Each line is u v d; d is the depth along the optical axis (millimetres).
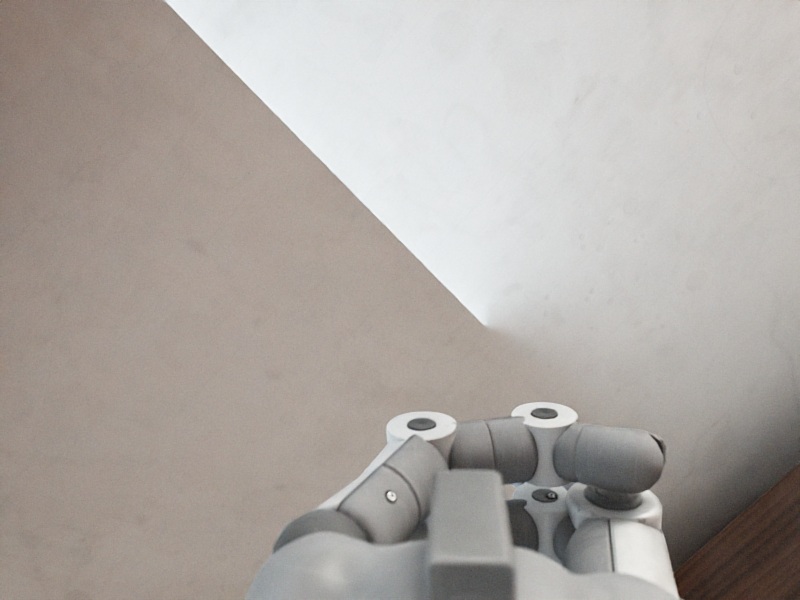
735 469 735
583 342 599
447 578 106
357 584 133
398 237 505
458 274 533
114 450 530
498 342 575
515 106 479
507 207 516
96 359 490
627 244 560
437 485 129
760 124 538
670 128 519
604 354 612
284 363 532
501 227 523
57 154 420
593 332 596
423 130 471
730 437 708
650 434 208
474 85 465
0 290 451
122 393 508
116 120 419
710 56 500
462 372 581
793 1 496
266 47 421
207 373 518
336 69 437
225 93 427
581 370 614
